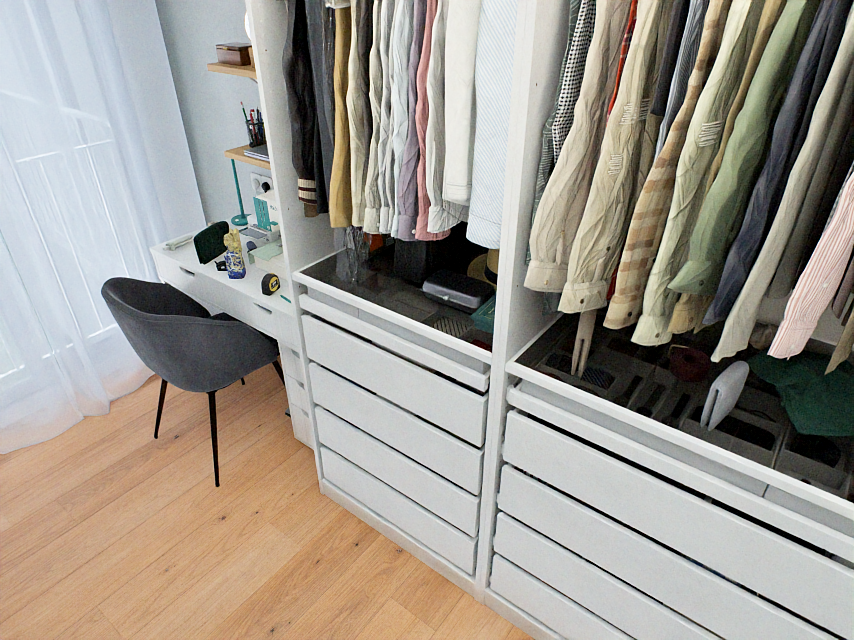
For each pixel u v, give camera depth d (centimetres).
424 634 178.8
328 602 187.7
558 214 111.3
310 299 173.8
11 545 206.3
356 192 144.1
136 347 208.8
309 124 148.4
